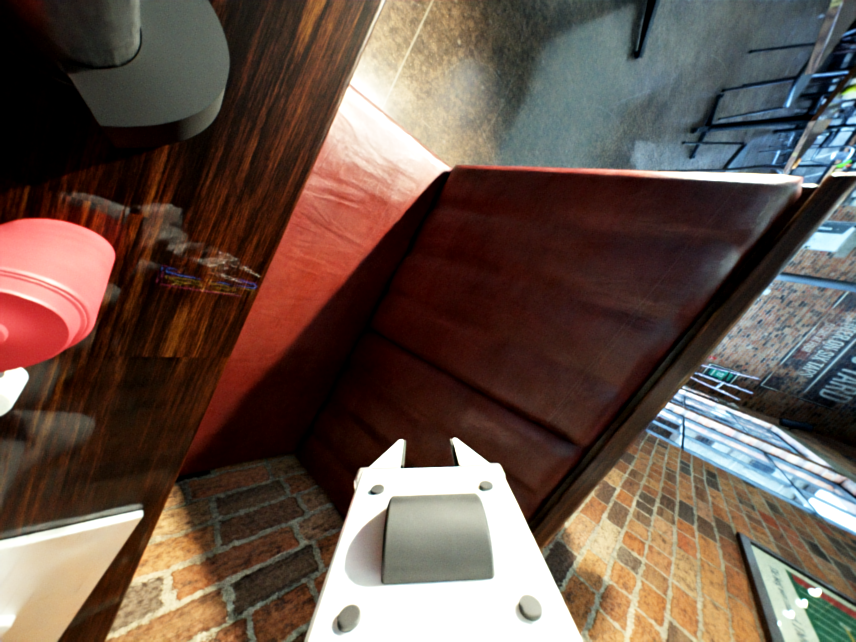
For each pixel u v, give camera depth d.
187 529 0.610
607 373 0.449
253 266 0.284
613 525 1.091
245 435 0.742
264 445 0.798
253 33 0.205
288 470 0.845
